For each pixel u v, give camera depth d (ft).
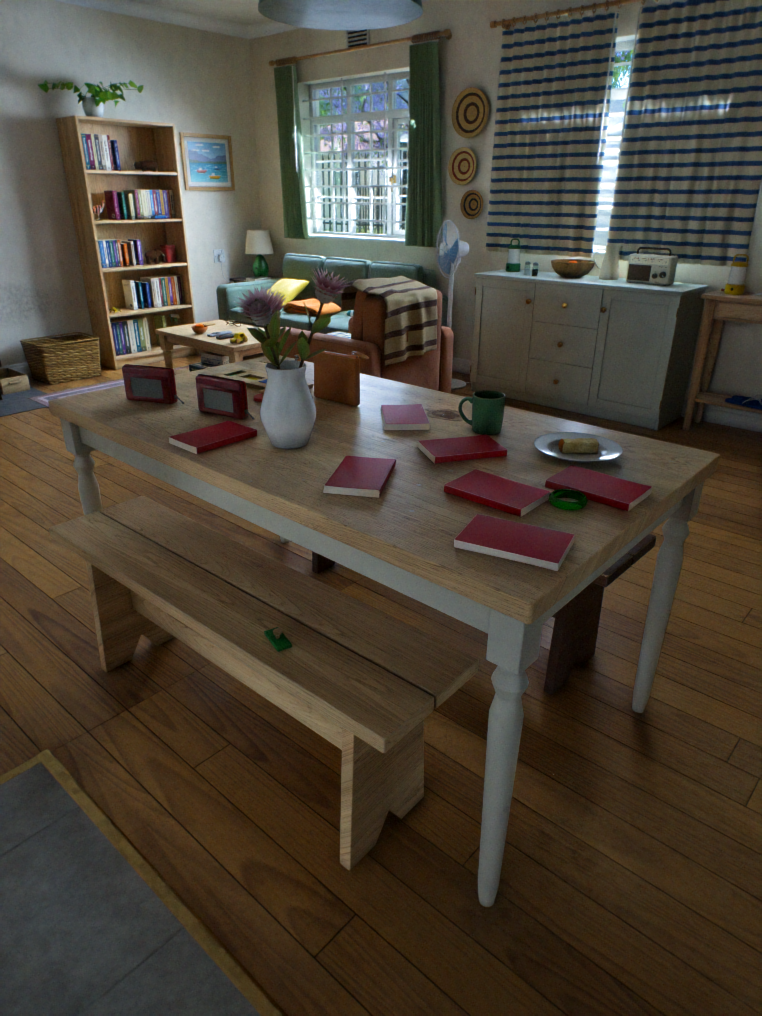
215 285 20.742
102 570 5.754
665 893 4.592
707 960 4.184
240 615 4.976
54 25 15.638
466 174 16.012
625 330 13.339
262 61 19.222
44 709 6.192
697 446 12.738
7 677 6.599
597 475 4.645
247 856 4.828
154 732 5.934
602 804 5.252
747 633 7.308
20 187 16.059
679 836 4.993
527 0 13.954
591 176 13.915
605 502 4.320
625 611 7.685
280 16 4.714
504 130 14.868
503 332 15.177
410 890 4.597
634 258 13.378
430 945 4.261
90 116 16.149
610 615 7.611
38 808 5.197
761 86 11.611
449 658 4.525
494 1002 3.962
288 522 4.654
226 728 5.981
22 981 4.058
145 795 5.313
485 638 7.208
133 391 6.402
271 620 4.919
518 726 3.803
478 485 4.478
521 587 3.417
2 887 4.605
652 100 12.728
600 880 4.670
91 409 6.191
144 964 4.150
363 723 3.967
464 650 7.017
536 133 14.434
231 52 19.008
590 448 5.101
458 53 15.292
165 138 17.675
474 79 15.232
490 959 4.185
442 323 17.158
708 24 11.799
